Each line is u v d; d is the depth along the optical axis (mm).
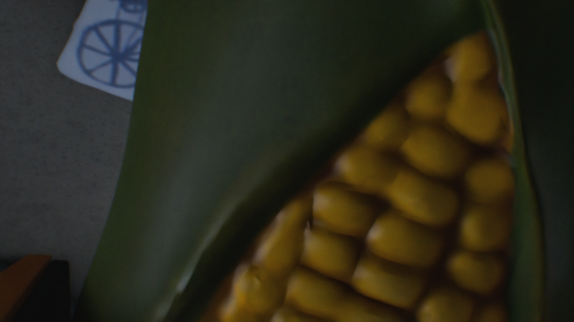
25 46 262
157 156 96
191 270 91
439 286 88
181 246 92
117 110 279
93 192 303
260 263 90
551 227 86
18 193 303
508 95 82
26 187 301
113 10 232
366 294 88
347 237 87
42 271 117
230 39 90
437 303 88
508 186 85
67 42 242
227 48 90
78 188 301
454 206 86
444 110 84
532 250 86
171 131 95
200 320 93
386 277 87
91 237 318
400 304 88
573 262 89
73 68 244
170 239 94
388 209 87
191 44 94
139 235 97
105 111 279
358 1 84
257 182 87
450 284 88
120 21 234
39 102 276
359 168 86
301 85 86
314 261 88
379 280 87
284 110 87
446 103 84
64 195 304
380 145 85
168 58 97
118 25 235
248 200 88
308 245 88
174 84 95
